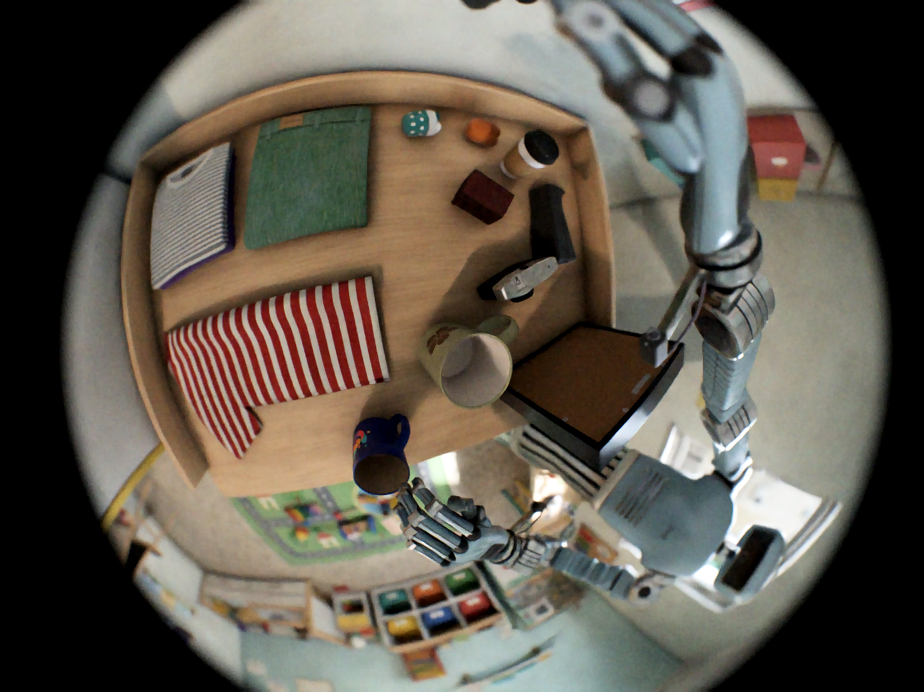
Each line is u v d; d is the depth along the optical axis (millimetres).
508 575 1689
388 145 274
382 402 361
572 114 331
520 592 1617
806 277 231
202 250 158
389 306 338
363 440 298
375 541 1393
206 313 204
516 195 385
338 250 288
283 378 276
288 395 284
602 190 380
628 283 1073
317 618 813
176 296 164
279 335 262
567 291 479
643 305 1020
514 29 119
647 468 482
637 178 616
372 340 326
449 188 334
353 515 1280
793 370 332
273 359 265
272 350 262
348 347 314
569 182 430
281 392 278
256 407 266
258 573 902
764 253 392
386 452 276
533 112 309
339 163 231
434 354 292
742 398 194
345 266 297
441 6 73
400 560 1544
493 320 371
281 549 1032
